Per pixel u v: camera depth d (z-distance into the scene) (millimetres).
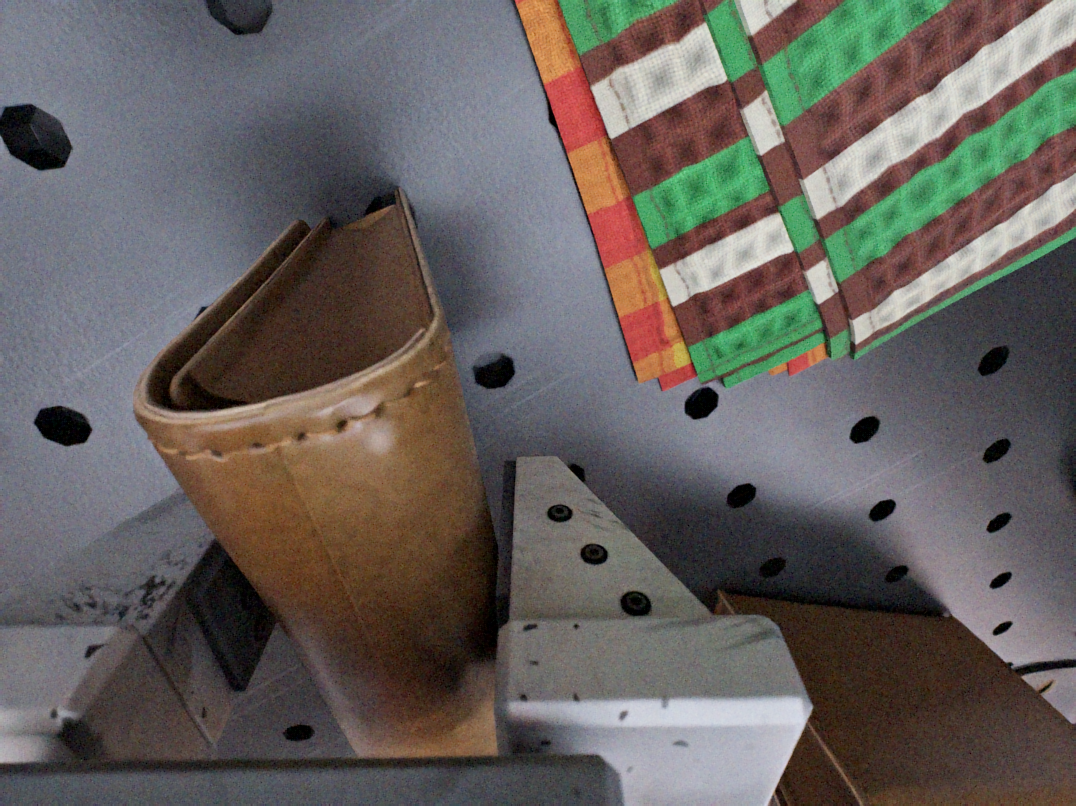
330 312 95
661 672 55
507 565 75
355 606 65
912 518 243
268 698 218
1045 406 223
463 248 144
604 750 55
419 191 135
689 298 158
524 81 128
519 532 78
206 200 127
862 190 145
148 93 115
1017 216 158
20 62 109
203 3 110
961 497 242
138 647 61
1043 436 232
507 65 126
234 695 82
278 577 62
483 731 88
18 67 109
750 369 178
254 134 123
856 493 227
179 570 72
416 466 61
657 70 125
